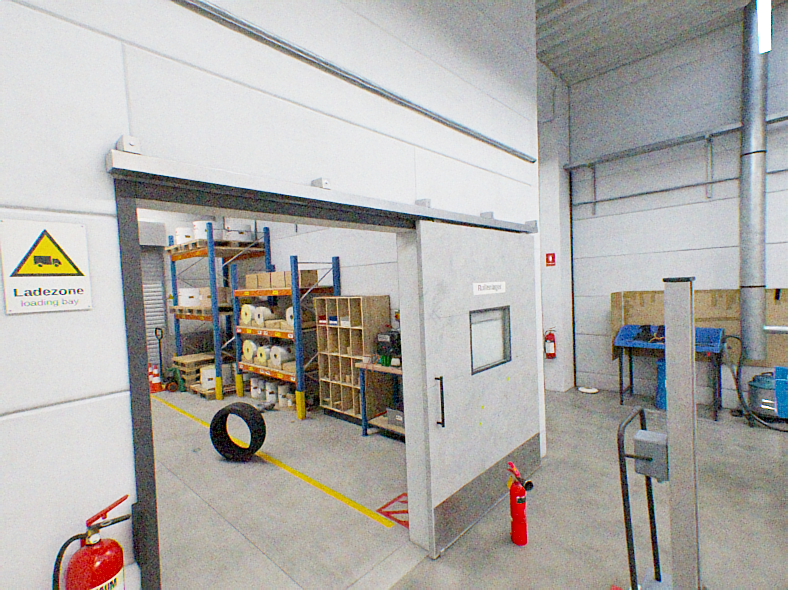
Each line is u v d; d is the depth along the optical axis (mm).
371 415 5027
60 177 1297
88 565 1228
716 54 5158
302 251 6617
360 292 5667
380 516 3132
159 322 8044
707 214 5296
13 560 1224
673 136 5497
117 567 1283
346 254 5831
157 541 1487
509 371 3386
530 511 3120
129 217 1421
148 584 1468
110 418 1390
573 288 6493
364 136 2261
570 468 3786
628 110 5842
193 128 1590
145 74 1472
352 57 2198
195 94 1597
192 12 1593
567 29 5003
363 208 2182
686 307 1764
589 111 6199
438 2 2771
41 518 1267
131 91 1440
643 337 5639
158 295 8043
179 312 7456
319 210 2017
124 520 1332
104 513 1291
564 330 6282
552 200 6191
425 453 2610
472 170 3093
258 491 3608
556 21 4828
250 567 2641
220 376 6657
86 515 1346
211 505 3418
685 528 1823
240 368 6707
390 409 4651
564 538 2792
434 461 2617
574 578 2429
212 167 1642
